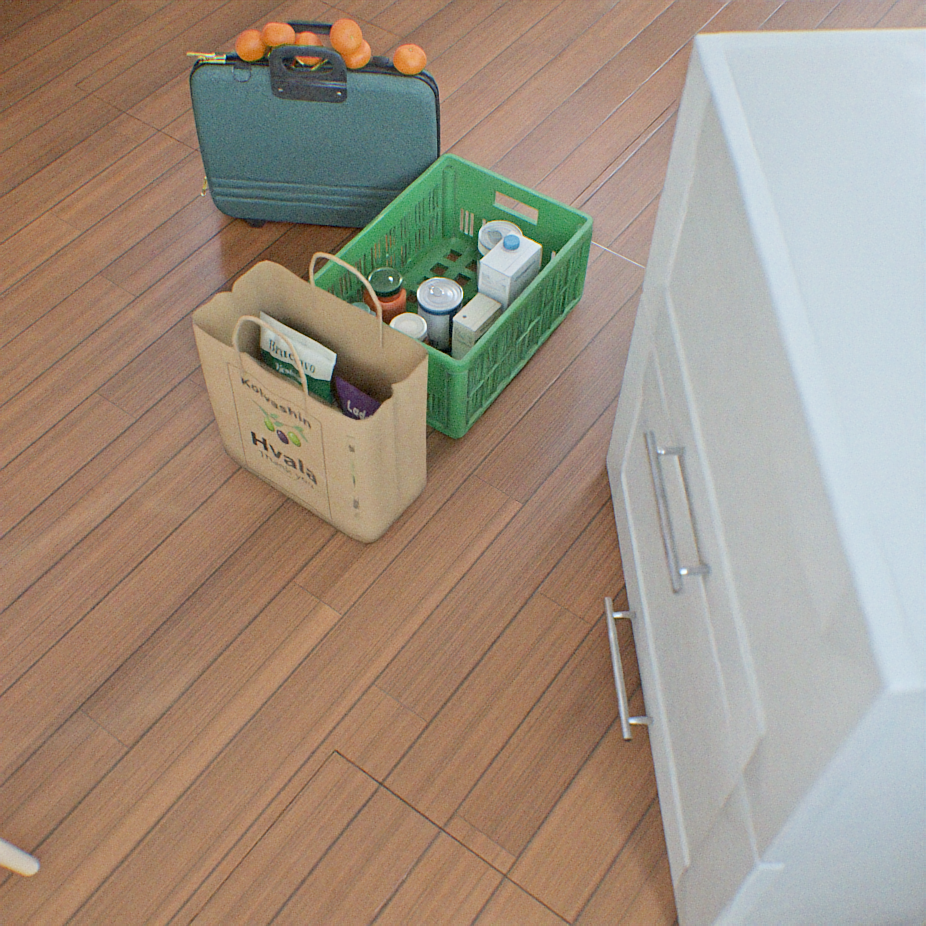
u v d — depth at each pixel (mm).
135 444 1869
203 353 1657
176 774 1543
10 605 1694
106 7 2596
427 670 1634
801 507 947
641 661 1612
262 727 1583
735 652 1149
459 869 1470
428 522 1781
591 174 2263
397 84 1896
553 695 1612
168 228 2170
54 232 2163
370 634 1667
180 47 2508
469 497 1809
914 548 853
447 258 2124
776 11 2593
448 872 1468
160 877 1463
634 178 2257
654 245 1458
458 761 1555
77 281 2087
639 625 1618
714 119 1170
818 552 911
